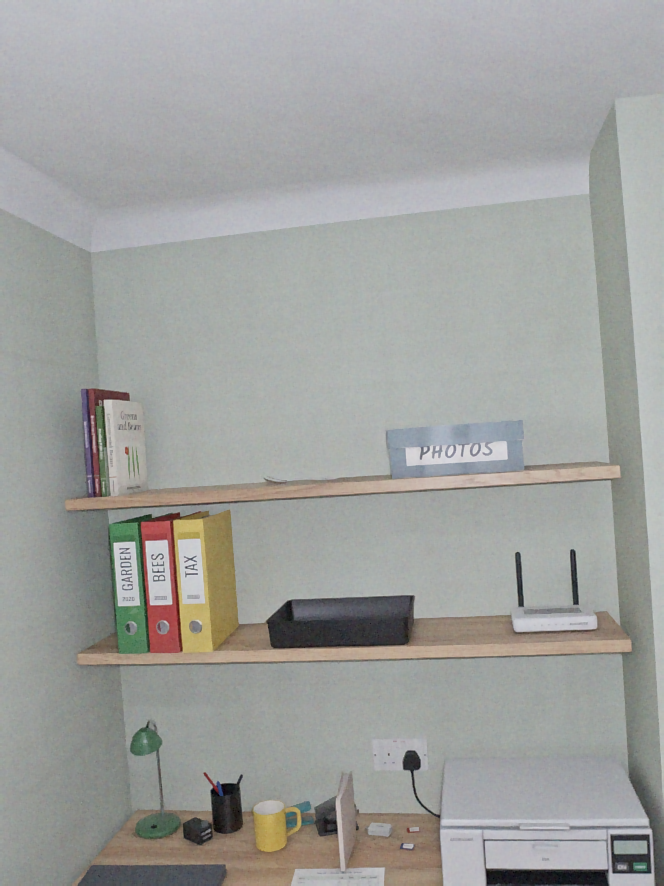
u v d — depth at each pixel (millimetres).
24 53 1210
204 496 1786
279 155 1732
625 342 1619
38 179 1749
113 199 1943
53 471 1845
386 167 1857
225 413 2056
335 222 2001
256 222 2031
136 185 1855
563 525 1915
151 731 1956
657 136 1526
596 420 1899
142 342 2093
